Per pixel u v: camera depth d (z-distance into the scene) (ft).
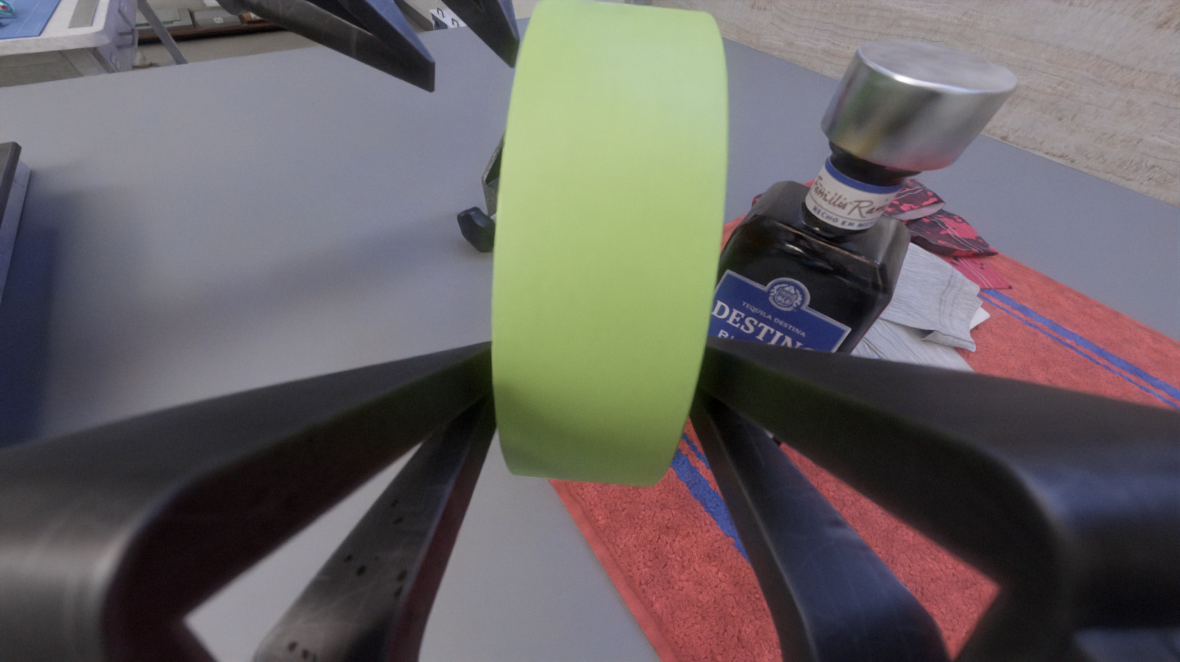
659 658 0.538
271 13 0.368
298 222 1.082
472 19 0.447
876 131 0.354
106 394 0.739
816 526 0.192
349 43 0.369
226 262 0.971
